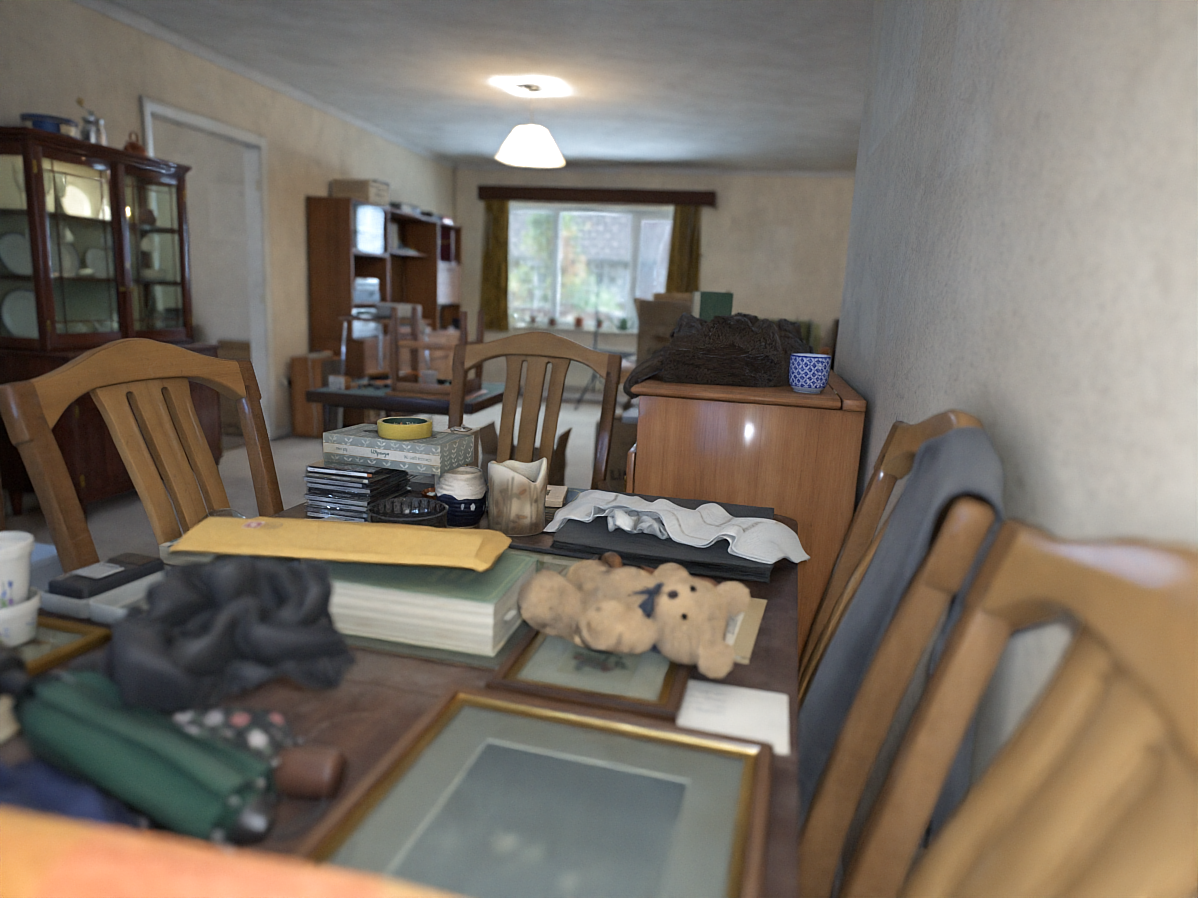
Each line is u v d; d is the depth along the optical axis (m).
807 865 0.723
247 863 0.355
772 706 0.773
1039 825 0.381
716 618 0.806
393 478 1.370
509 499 1.257
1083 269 0.619
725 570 1.131
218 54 4.648
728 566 1.117
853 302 2.111
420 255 7.114
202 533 0.884
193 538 0.873
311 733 0.689
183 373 1.254
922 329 1.200
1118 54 0.589
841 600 0.930
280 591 0.635
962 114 1.065
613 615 0.769
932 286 1.157
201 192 6.105
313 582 0.621
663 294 6.035
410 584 0.866
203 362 1.298
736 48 4.097
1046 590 0.474
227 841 0.487
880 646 0.676
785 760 0.686
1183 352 0.464
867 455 1.633
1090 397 0.585
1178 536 0.452
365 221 6.256
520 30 3.990
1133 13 0.570
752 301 7.974
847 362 2.127
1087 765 0.368
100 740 0.516
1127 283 0.542
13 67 3.452
